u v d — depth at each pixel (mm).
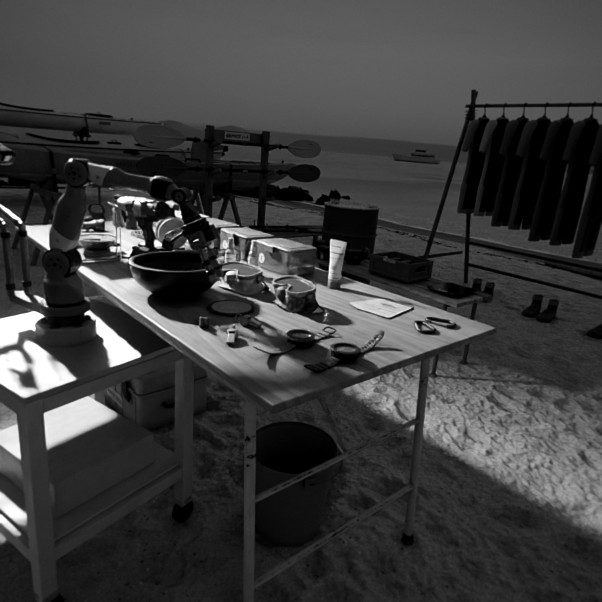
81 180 1160
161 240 1782
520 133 3842
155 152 6688
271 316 1233
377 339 1092
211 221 2032
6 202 7656
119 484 1360
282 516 1430
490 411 2382
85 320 1306
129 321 1452
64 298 1234
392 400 2412
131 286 1386
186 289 1247
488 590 1380
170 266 1424
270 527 1461
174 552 1424
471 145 4070
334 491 1733
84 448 1339
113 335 1342
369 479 1812
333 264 1509
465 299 2615
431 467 1912
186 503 1518
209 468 1802
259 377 903
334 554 1462
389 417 2253
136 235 2059
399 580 1390
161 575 1346
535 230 3756
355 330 1182
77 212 1190
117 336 1337
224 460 1854
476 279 4492
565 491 1833
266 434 1598
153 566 1372
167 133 4309
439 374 2747
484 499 1753
